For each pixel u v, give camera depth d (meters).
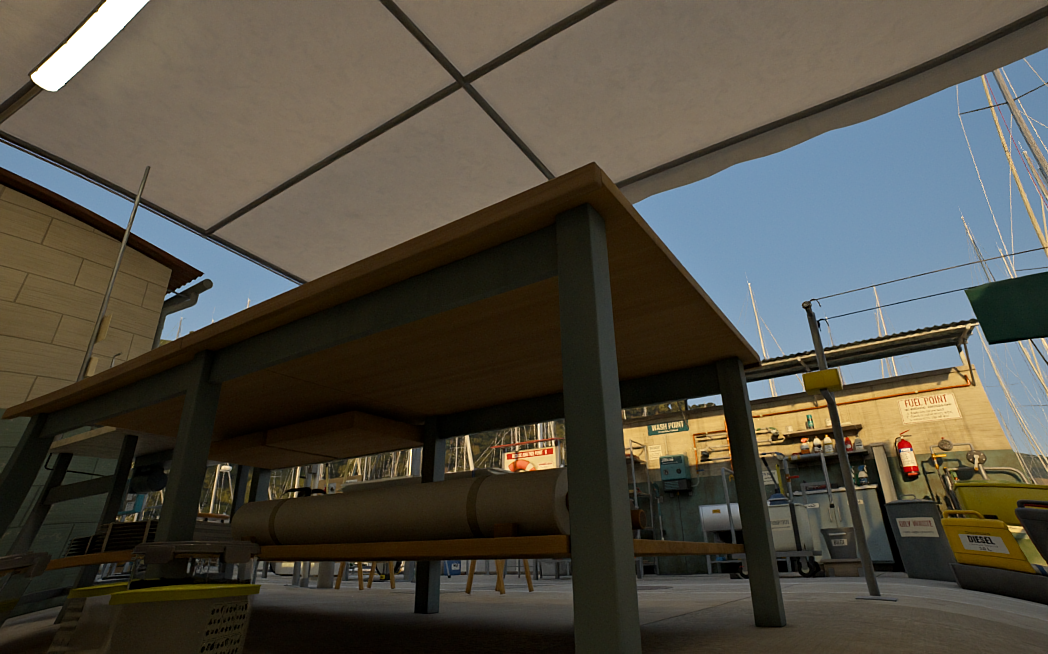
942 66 3.195
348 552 1.035
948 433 6.210
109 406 1.988
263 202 4.404
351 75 3.333
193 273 4.685
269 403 2.201
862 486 5.994
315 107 3.555
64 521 3.617
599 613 0.744
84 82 3.428
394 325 1.246
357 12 2.964
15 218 3.798
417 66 3.288
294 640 1.353
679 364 1.830
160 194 4.370
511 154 3.936
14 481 2.197
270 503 1.426
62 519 3.612
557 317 1.464
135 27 3.077
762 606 1.497
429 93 3.474
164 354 1.657
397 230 4.752
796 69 3.223
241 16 2.976
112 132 3.766
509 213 1.010
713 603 2.329
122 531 1.815
